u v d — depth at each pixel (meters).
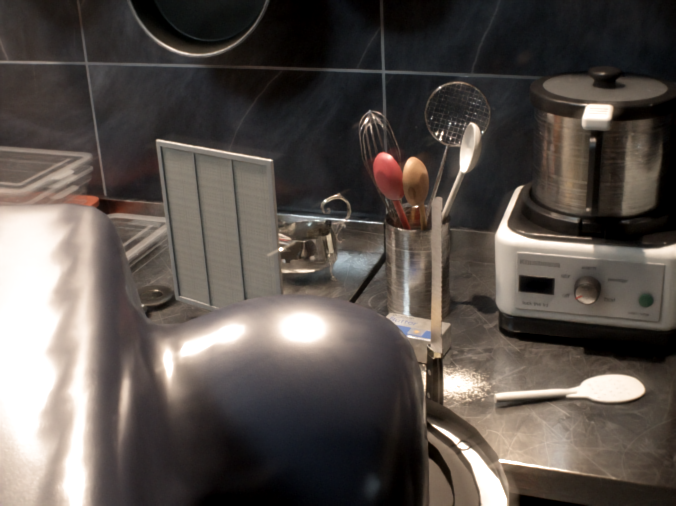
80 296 0.232
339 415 0.230
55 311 0.223
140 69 1.773
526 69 1.525
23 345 0.208
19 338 0.211
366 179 1.702
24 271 0.246
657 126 1.273
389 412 0.236
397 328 0.274
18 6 1.812
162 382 0.238
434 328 1.153
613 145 1.268
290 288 1.606
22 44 1.843
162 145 1.404
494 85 1.554
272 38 1.657
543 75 1.519
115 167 1.882
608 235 1.303
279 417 0.229
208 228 1.412
